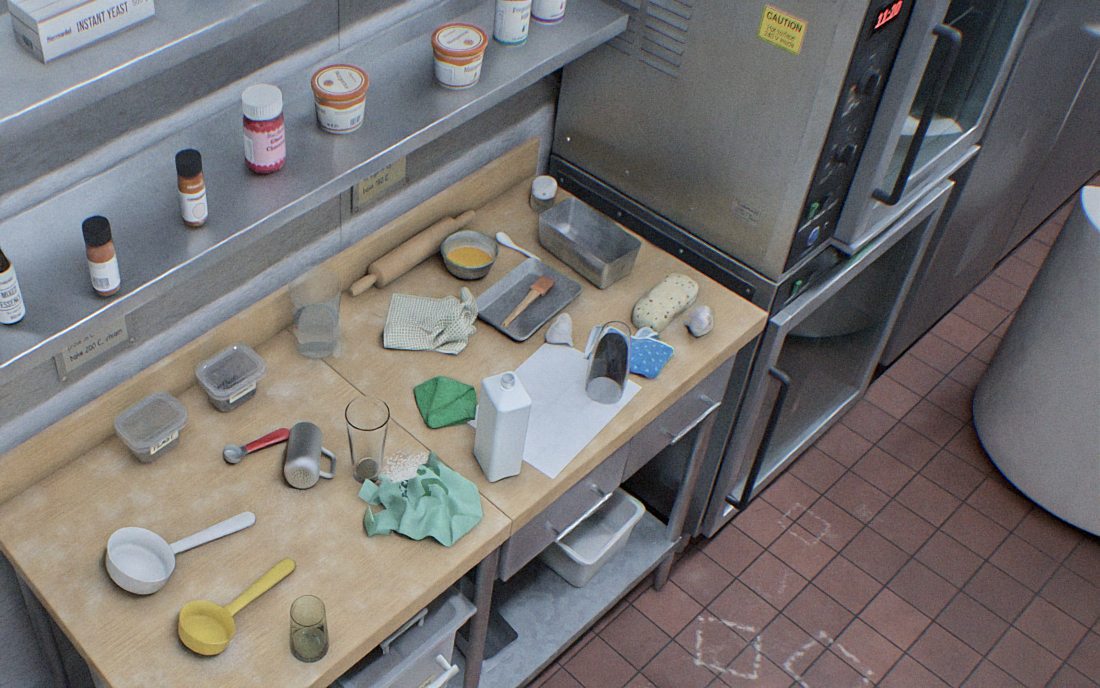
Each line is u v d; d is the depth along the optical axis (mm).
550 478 2153
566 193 2752
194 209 1878
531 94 2707
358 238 2547
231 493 2157
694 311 2383
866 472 3375
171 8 1668
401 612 1971
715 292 2491
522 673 2722
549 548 2865
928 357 3688
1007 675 2909
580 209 2607
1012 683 2893
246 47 2038
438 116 2109
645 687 2924
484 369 2356
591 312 2462
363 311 2491
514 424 2049
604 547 2792
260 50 2064
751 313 2441
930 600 3068
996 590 3082
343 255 2472
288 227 2368
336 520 2104
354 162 2019
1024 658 2940
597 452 2196
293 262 2438
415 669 2279
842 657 2961
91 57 1582
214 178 2002
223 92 2057
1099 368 2910
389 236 2540
